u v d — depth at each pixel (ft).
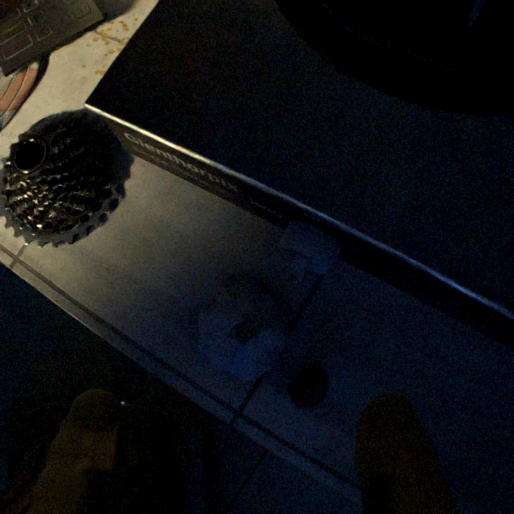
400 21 0.785
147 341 1.007
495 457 0.797
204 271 1.027
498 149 0.690
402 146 0.724
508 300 0.626
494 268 0.643
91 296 1.060
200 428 2.976
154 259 1.056
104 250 1.085
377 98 0.756
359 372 0.905
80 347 3.733
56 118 1.206
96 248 1.091
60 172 1.043
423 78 0.739
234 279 0.913
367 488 0.380
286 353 0.945
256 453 3.254
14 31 1.273
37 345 3.808
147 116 0.829
